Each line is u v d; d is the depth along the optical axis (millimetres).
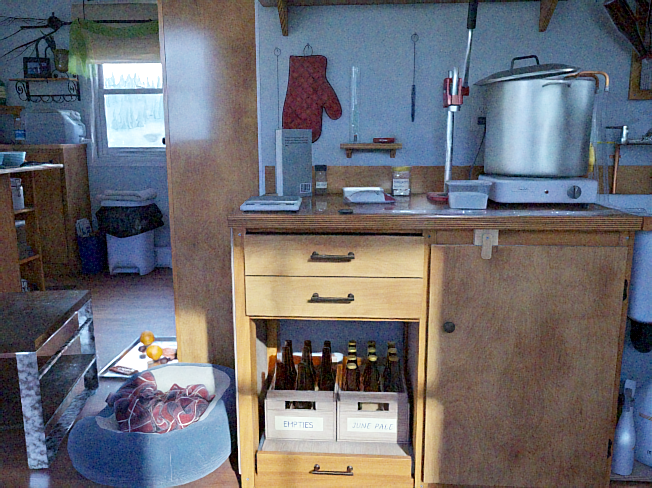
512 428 1539
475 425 1545
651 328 1815
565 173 1570
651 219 1396
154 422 1885
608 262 1436
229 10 2084
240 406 1604
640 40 1855
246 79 2126
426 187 2002
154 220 4302
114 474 1644
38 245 3238
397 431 1708
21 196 3071
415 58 1934
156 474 1635
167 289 3946
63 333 3060
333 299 1475
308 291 1508
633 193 1955
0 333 1780
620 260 1433
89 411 2183
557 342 1485
